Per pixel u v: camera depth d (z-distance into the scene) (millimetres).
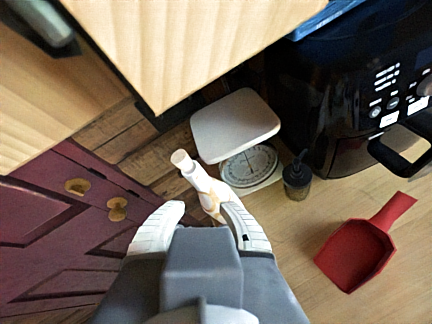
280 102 389
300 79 290
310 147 366
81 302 1036
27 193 468
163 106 69
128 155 537
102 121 430
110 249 806
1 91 65
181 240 83
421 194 362
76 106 77
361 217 375
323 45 268
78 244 678
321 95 265
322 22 279
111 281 1035
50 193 502
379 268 306
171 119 492
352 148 310
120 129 460
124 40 51
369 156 343
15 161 82
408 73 236
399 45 215
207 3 53
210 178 333
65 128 81
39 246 602
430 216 340
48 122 77
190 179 290
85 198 544
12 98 68
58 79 69
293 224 414
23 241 579
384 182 394
